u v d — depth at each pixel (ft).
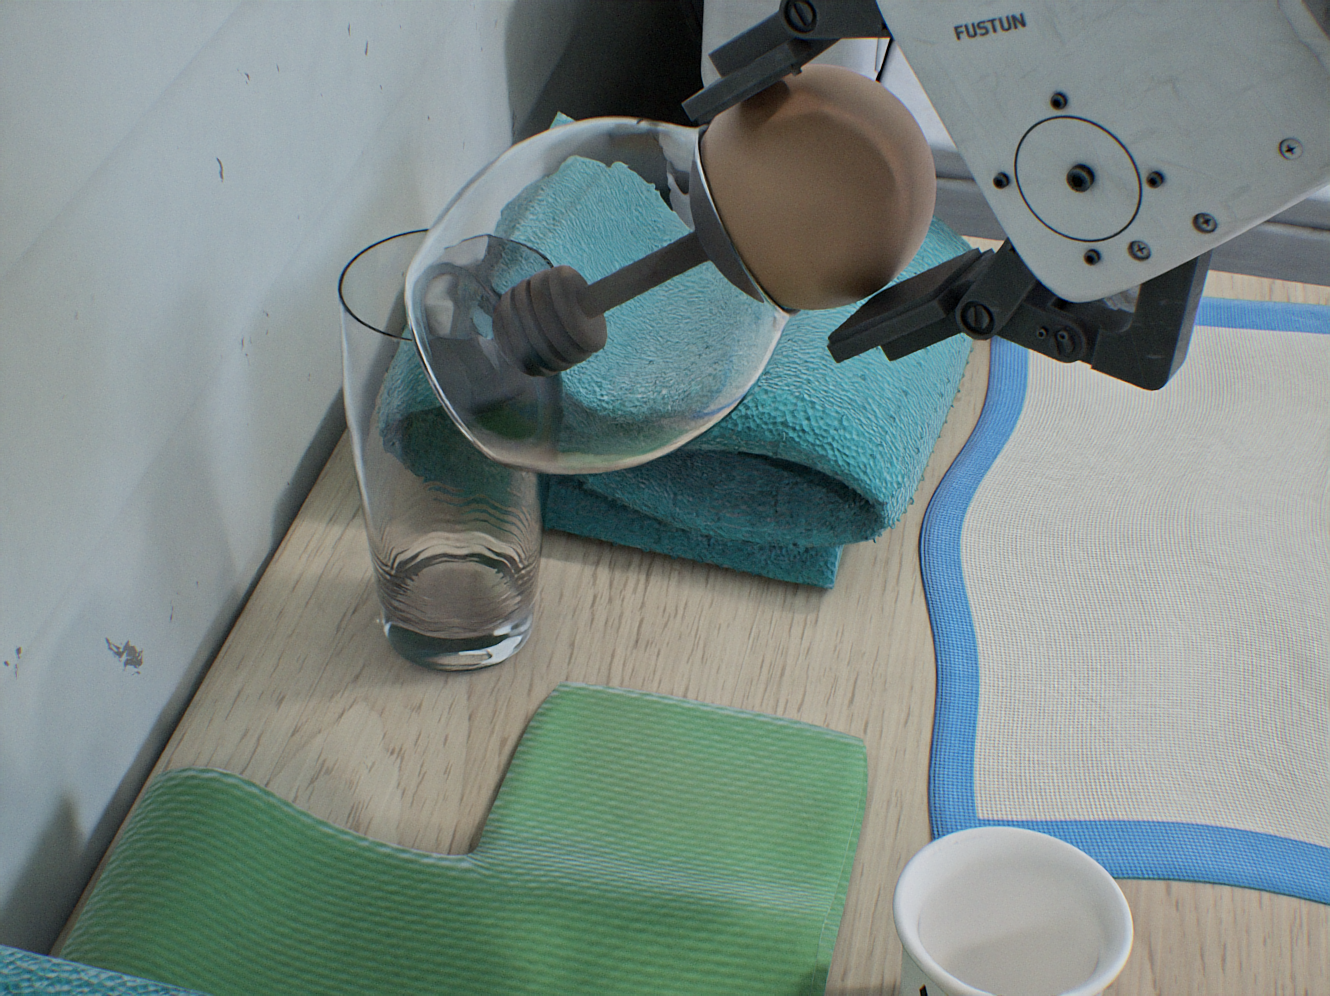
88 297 2.106
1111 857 2.290
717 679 2.491
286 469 2.740
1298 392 2.988
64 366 2.071
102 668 2.275
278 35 2.508
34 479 2.034
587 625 2.557
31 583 2.048
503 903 2.148
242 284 2.477
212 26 2.263
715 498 2.637
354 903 2.151
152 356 2.261
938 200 3.485
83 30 1.986
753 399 2.536
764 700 2.466
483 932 2.125
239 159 2.433
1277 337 3.093
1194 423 2.921
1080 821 2.330
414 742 2.393
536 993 2.083
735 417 2.533
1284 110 1.522
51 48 1.930
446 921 2.135
